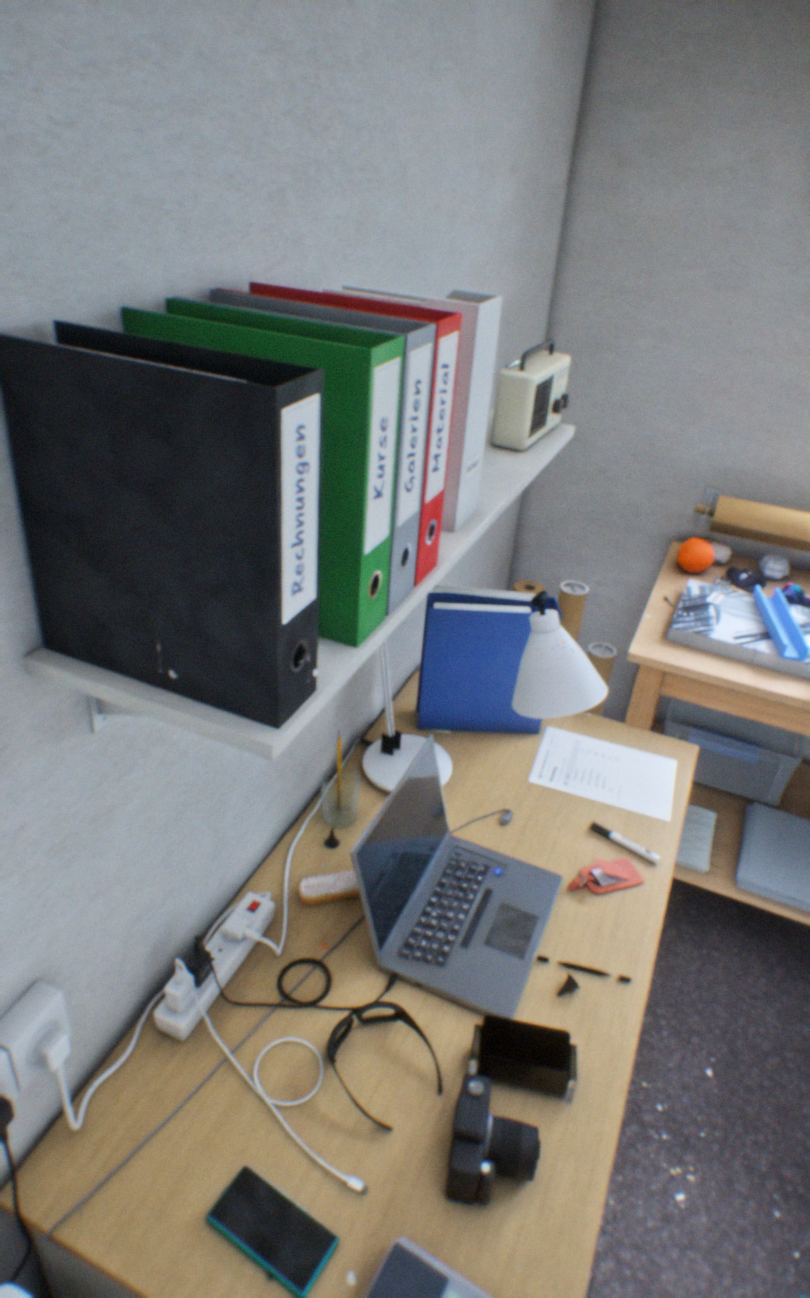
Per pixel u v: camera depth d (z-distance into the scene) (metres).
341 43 1.107
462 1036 1.271
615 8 2.092
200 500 0.702
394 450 0.871
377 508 0.869
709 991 2.242
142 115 0.820
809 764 2.767
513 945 1.404
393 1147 1.125
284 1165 1.096
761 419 2.368
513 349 2.228
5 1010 0.981
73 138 0.752
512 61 1.686
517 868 1.554
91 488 0.748
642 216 2.268
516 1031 1.219
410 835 1.448
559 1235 1.048
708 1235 1.734
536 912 1.468
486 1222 1.055
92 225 0.798
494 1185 1.093
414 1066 1.225
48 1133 1.109
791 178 2.098
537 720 1.917
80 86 0.745
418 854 1.481
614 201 2.279
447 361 0.947
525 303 2.220
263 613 0.729
